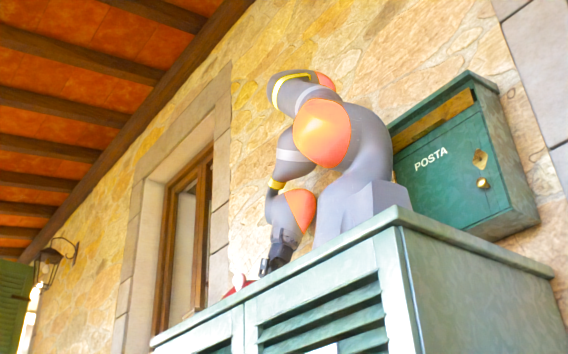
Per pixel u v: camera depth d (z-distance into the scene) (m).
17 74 3.288
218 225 2.331
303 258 0.961
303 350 1.458
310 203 1.694
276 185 1.704
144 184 3.377
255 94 2.436
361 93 1.784
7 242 5.505
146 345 2.895
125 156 3.869
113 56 3.293
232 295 1.122
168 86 3.309
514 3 1.368
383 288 0.792
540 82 1.235
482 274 0.909
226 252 2.202
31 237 5.258
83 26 3.036
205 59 3.124
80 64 3.164
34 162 4.227
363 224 0.860
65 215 4.662
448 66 1.492
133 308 2.946
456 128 1.246
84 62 3.155
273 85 1.584
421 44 1.612
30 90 3.445
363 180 1.133
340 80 1.911
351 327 0.815
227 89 2.718
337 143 1.202
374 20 1.849
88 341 3.285
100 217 3.907
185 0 3.004
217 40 3.002
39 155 3.964
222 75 2.828
